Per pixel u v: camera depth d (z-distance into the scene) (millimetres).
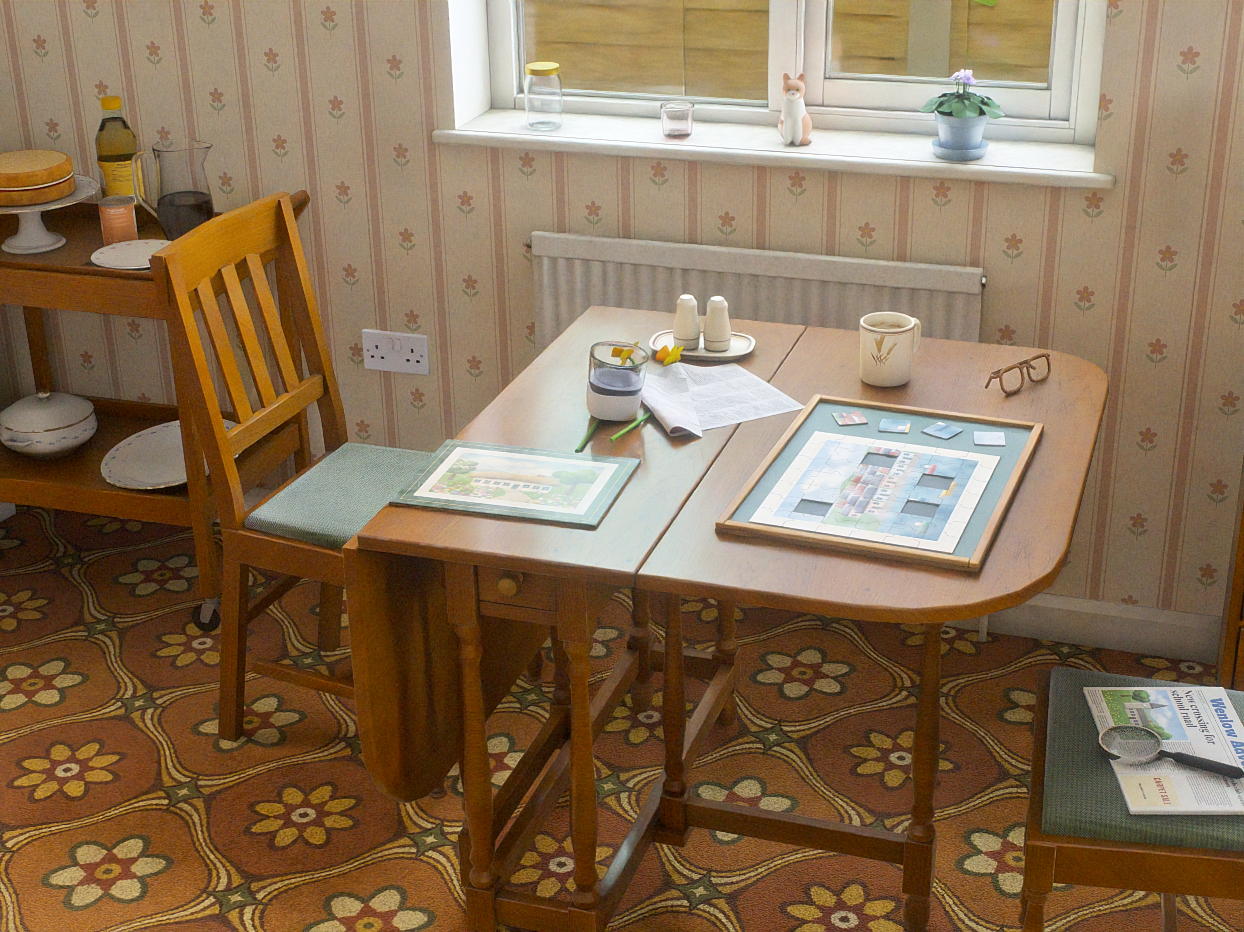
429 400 3836
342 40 3572
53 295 3462
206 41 3669
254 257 3201
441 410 3836
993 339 3391
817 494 2459
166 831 3067
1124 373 3337
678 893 2891
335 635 3585
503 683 2997
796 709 3372
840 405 2741
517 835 2811
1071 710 2502
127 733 3342
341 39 3572
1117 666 3490
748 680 3468
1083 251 3273
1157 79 3117
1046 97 3385
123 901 2900
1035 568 2279
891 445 2600
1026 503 2445
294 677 3188
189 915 2865
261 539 3087
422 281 3728
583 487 2502
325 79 3618
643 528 2397
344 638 3641
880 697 3405
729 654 3258
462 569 2451
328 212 3735
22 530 4107
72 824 3090
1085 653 3535
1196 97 3108
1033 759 2445
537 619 2455
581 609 2415
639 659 3317
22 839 3055
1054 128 3384
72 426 3795
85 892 2923
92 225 3803
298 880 2940
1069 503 2443
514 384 2860
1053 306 3330
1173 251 3222
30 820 3103
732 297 3461
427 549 2371
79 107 3825
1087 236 3260
